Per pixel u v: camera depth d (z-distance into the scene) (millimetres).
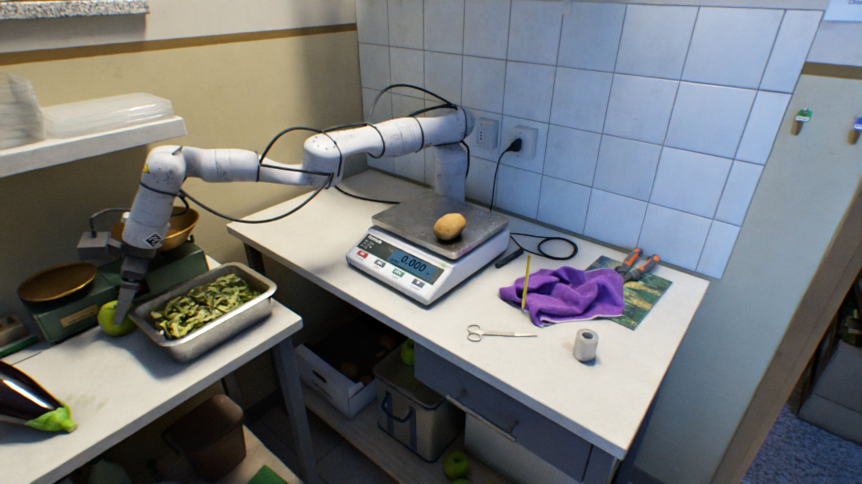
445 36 1361
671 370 1316
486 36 1277
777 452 1671
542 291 1076
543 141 1292
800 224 985
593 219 1287
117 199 1163
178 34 1152
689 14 966
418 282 1045
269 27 1330
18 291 969
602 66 1115
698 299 1067
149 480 1398
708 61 976
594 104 1162
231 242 1456
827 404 1709
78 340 1008
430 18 1369
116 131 941
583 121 1197
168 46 1143
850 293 2028
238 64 1294
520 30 1209
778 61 904
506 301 1056
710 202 1080
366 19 1527
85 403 860
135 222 920
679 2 968
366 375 1663
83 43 1012
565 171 1284
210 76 1245
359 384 1520
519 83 1269
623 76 1093
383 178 1697
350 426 1523
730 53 947
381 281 1122
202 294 1046
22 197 1014
